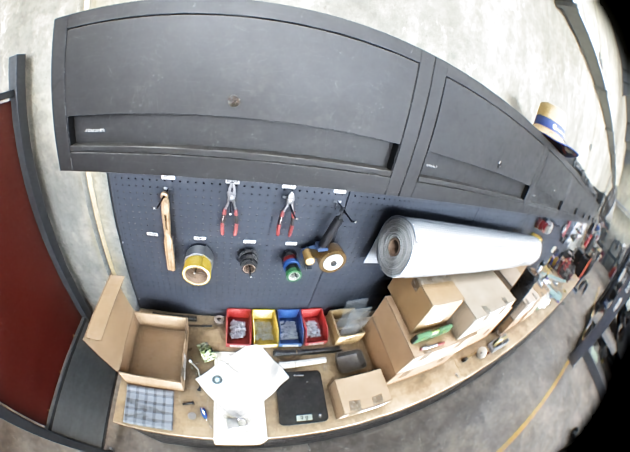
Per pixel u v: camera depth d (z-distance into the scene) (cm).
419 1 49.8
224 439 57.8
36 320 60.8
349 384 74.1
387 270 75.7
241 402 71.9
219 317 105.0
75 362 81.4
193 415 61.9
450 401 124.5
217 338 97.3
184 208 78.3
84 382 83.8
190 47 35.5
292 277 82.9
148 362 79.5
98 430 78.2
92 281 97.5
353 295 109.2
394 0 50.7
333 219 78.6
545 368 104.7
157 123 43.8
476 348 88.8
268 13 33.5
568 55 43.1
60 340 74.1
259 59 37.8
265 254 90.6
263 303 105.4
